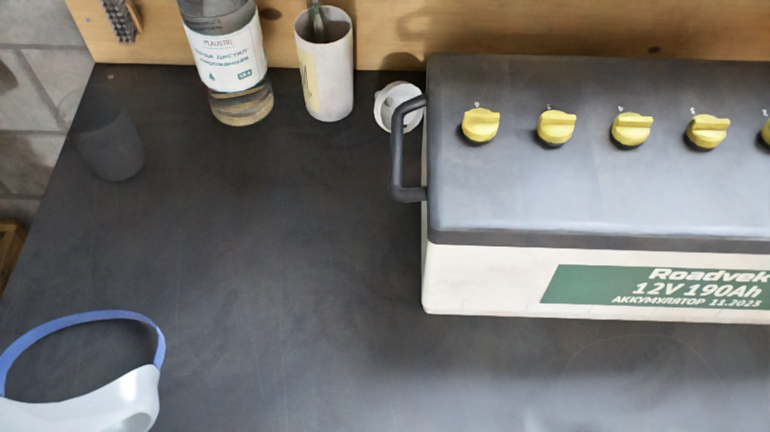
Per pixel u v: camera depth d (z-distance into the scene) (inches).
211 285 29.10
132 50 35.92
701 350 27.61
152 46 35.62
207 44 29.10
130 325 28.01
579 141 24.00
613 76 25.87
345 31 32.04
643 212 22.28
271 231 30.70
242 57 30.13
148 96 35.41
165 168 32.71
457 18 33.36
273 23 34.00
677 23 33.21
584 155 23.64
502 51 35.16
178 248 30.15
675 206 22.43
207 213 31.23
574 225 21.96
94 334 27.77
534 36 34.21
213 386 26.56
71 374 26.79
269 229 30.76
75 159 32.97
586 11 32.74
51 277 29.25
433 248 23.10
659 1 32.09
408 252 30.13
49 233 30.53
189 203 31.54
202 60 30.23
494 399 26.37
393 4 32.73
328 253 30.07
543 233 21.90
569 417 25.99
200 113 34.76
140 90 35.65
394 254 30.07
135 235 30.51
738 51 34.66
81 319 27.81
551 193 22.69
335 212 31.33
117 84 35.89
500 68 26.07
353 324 28.12
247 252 30.06
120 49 35.88
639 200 22.55
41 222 30.87
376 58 35.87
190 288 29.01
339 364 27.12
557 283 25.10
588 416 26.02
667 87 25.56
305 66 31.47
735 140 24.09
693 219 22.14
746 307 26.40
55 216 31.06
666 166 23.39
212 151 33.34
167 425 25.68
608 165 23.39
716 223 22.06
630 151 23.76
